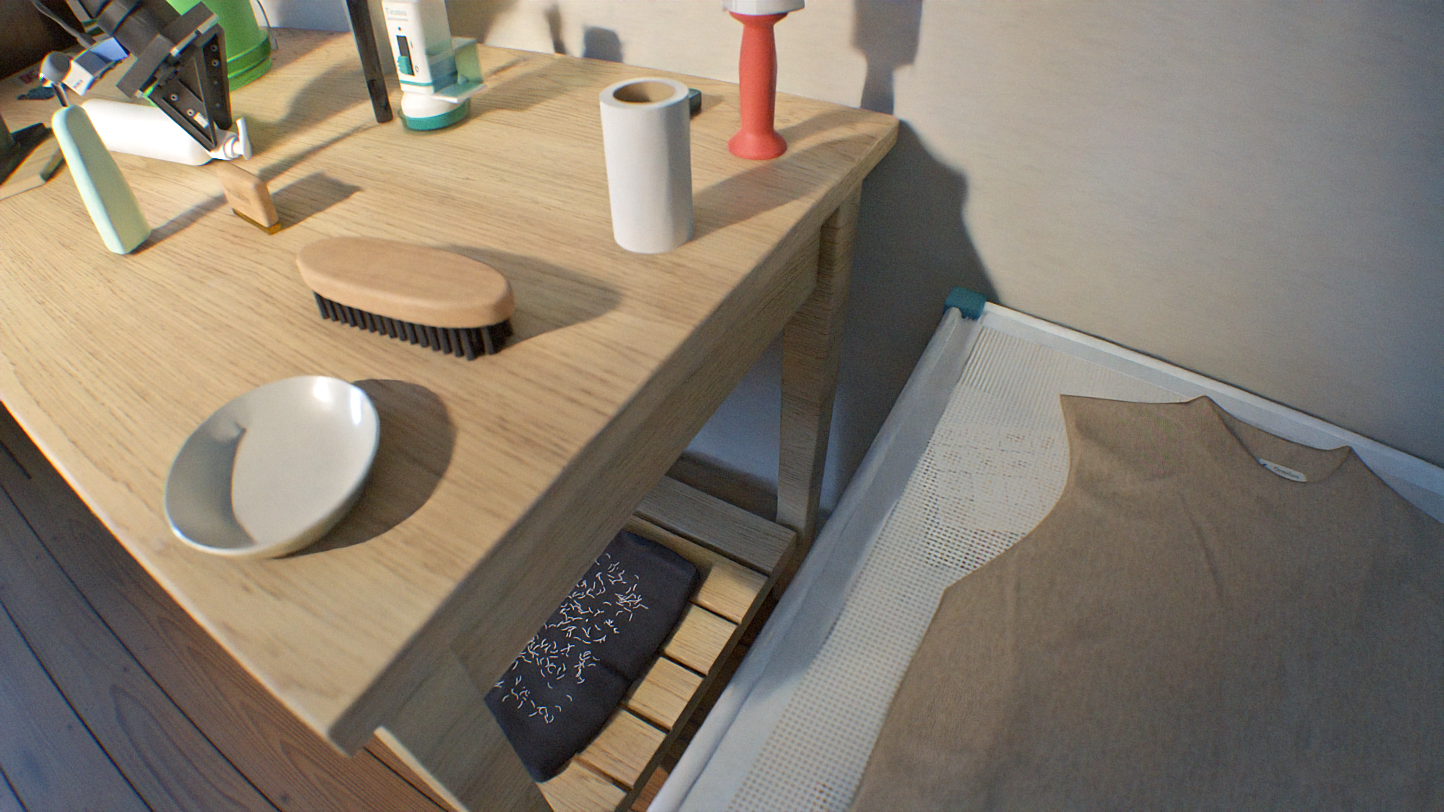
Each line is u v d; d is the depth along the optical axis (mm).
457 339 410
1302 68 463
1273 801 359
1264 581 469
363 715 276
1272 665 422
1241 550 490
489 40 849
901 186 716
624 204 470
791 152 596
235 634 288
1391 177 468
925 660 448
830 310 746
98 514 335
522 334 432
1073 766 389
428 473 356
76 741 928
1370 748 372
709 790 396
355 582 310
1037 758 394
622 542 959
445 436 374
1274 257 561
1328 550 484
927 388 629
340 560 318
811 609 481
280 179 598
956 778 389
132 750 931
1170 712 407
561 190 556
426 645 301
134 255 520
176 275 494
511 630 439
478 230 517
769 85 554
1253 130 512
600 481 479
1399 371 549
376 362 416
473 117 668
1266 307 591
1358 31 423
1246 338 619
